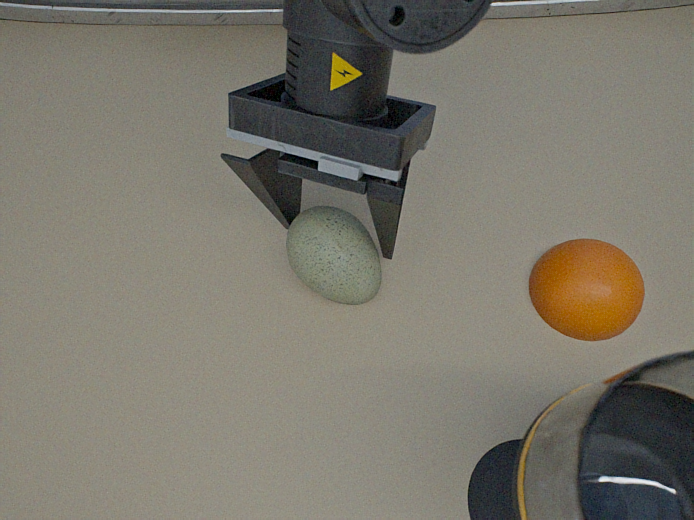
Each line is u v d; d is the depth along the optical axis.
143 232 0.428
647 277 0.399
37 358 0.393
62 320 0.403
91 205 0.439
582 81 0.467
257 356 0.387
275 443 0.365
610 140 0.444
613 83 0.465
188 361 0.388
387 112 0.302
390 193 0.286
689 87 0.460
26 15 0.505
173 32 0.504
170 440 0.368
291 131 0.289
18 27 0.510
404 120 0.331
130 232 0.429
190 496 0.355
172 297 0.407
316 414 0.371
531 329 0.388
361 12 0.193
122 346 0.394
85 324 0.401
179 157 0.454
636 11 0.492
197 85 0.481
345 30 0.259
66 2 0.498
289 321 0.396
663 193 0.424
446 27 0.204
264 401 0.375
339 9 0.214
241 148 0.455
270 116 0.289
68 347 0.395
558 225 0.418
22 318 0.405
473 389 0.373
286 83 0.292
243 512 0.350
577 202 0.424
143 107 0.474
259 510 0.350
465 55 0.483
